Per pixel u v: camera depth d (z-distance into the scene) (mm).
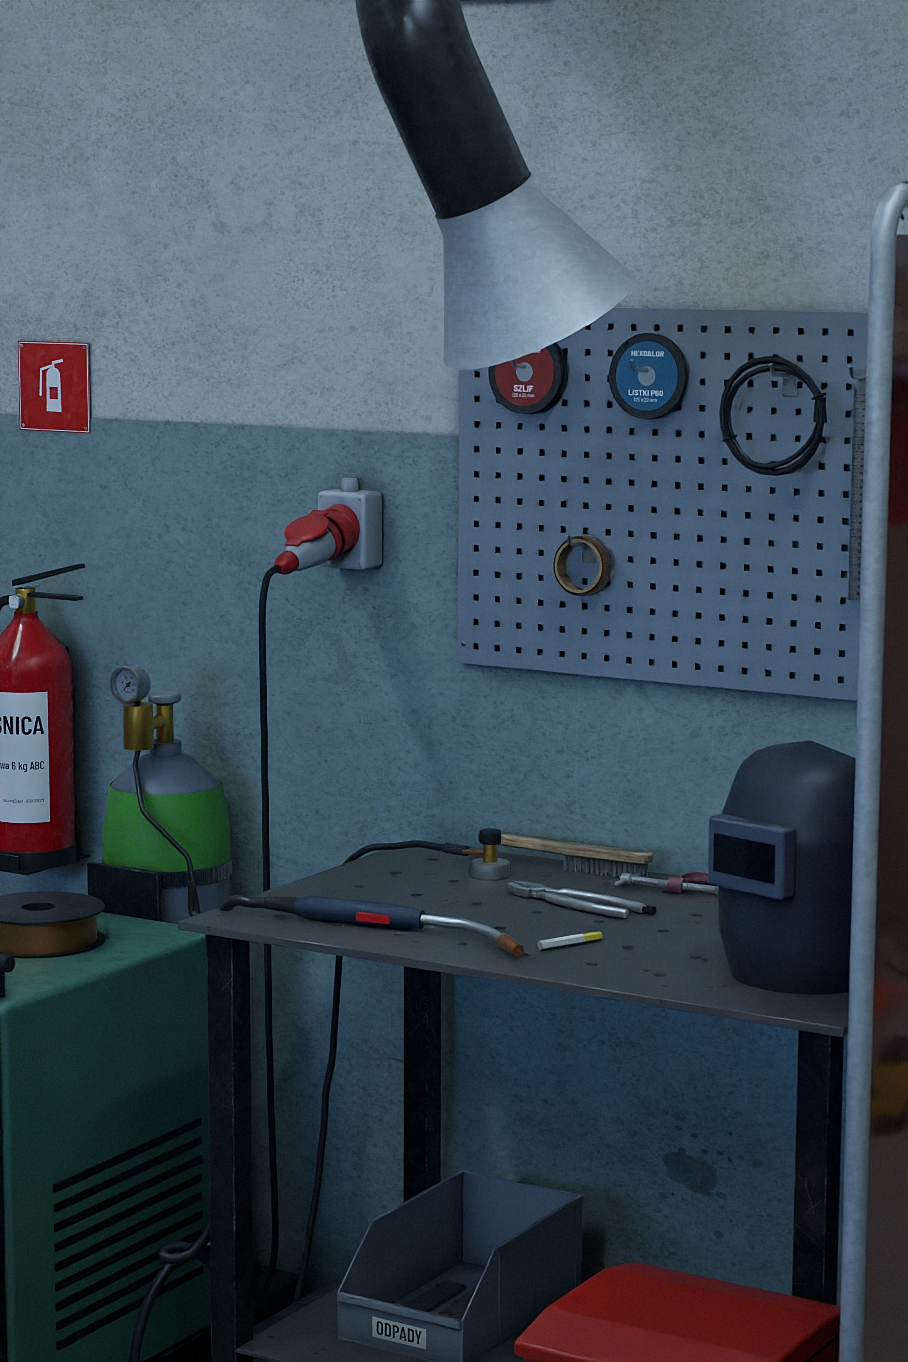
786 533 4023
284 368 4454
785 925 3514
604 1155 4348
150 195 4541
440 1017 4409
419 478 4348
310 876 4175
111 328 4620
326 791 4523
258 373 4481
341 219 4359
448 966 3679
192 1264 4360
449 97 3387
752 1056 4189
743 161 3996
